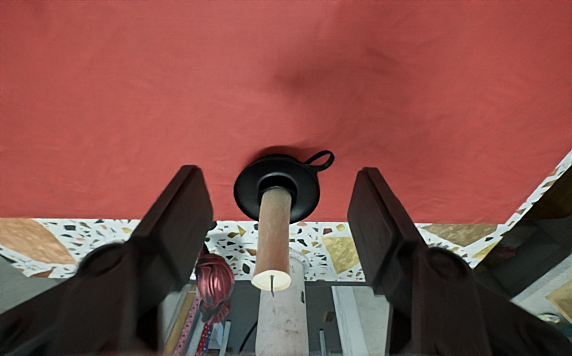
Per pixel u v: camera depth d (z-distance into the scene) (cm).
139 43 25.1
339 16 23.5
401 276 6.0
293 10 23.2
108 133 31.8
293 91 28.2
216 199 39.5
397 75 27.0
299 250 48.5
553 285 52.7
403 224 6.3
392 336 6.1
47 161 34.8
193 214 8.3
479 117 30.1
